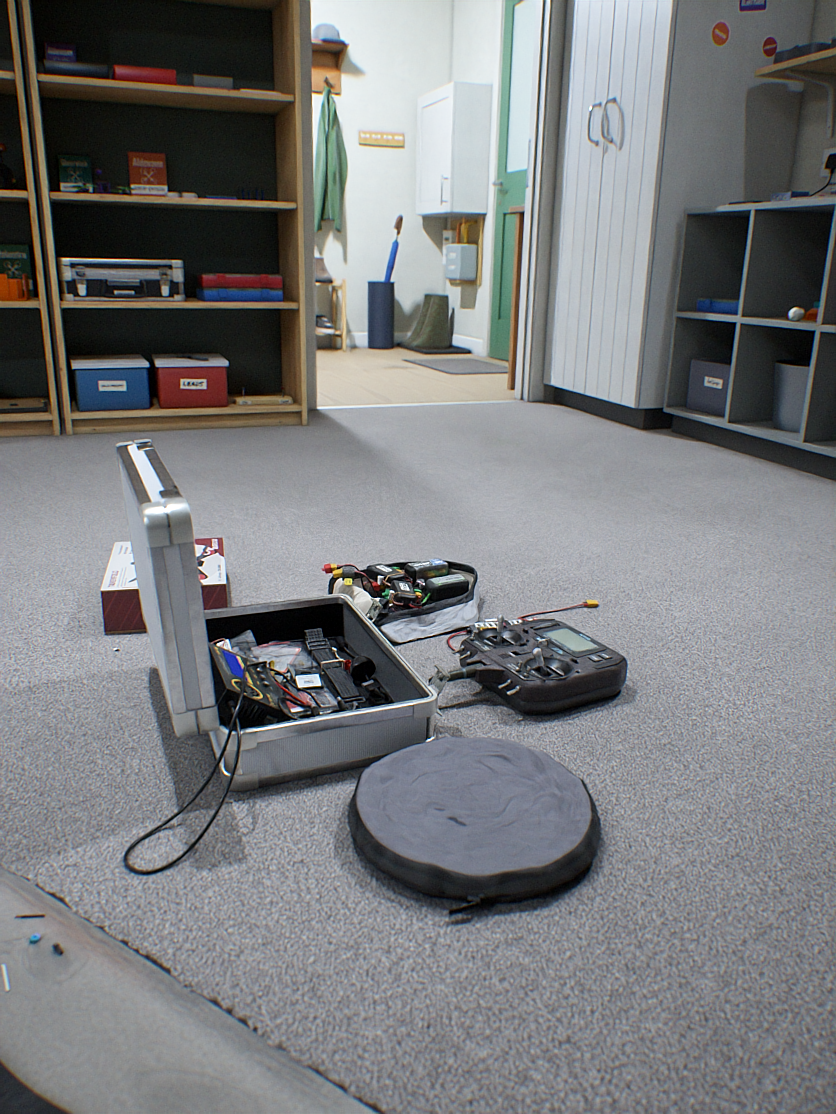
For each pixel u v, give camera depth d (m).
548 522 2.051
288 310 3.222
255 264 3.273
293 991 0.723
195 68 3.017
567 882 0.858
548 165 3.534
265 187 3.206
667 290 3.086
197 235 3.176
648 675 1.295
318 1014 0.702
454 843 0.863
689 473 2.569
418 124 5.679
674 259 3.059
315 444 2.858
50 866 0.865
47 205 2.700
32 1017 0.693
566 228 3.510
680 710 1.195
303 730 0.997
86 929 0.784
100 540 1.853
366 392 4.000
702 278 3.064
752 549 1.887
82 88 2.713
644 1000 0.722
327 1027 0.690
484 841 0.874
